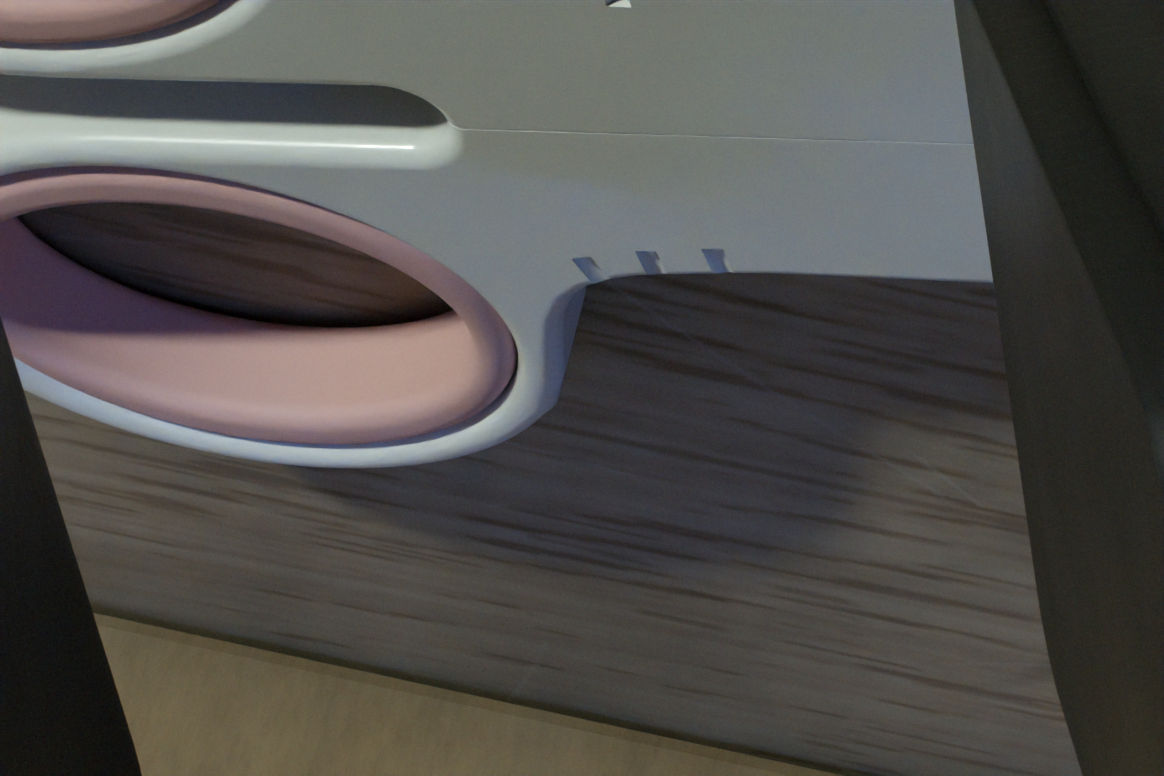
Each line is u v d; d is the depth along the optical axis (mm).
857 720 210
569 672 214
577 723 218
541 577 201
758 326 165
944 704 204
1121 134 78
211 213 167
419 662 218
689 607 200
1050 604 105
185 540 208
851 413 171
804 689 207
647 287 164
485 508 193
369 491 195
